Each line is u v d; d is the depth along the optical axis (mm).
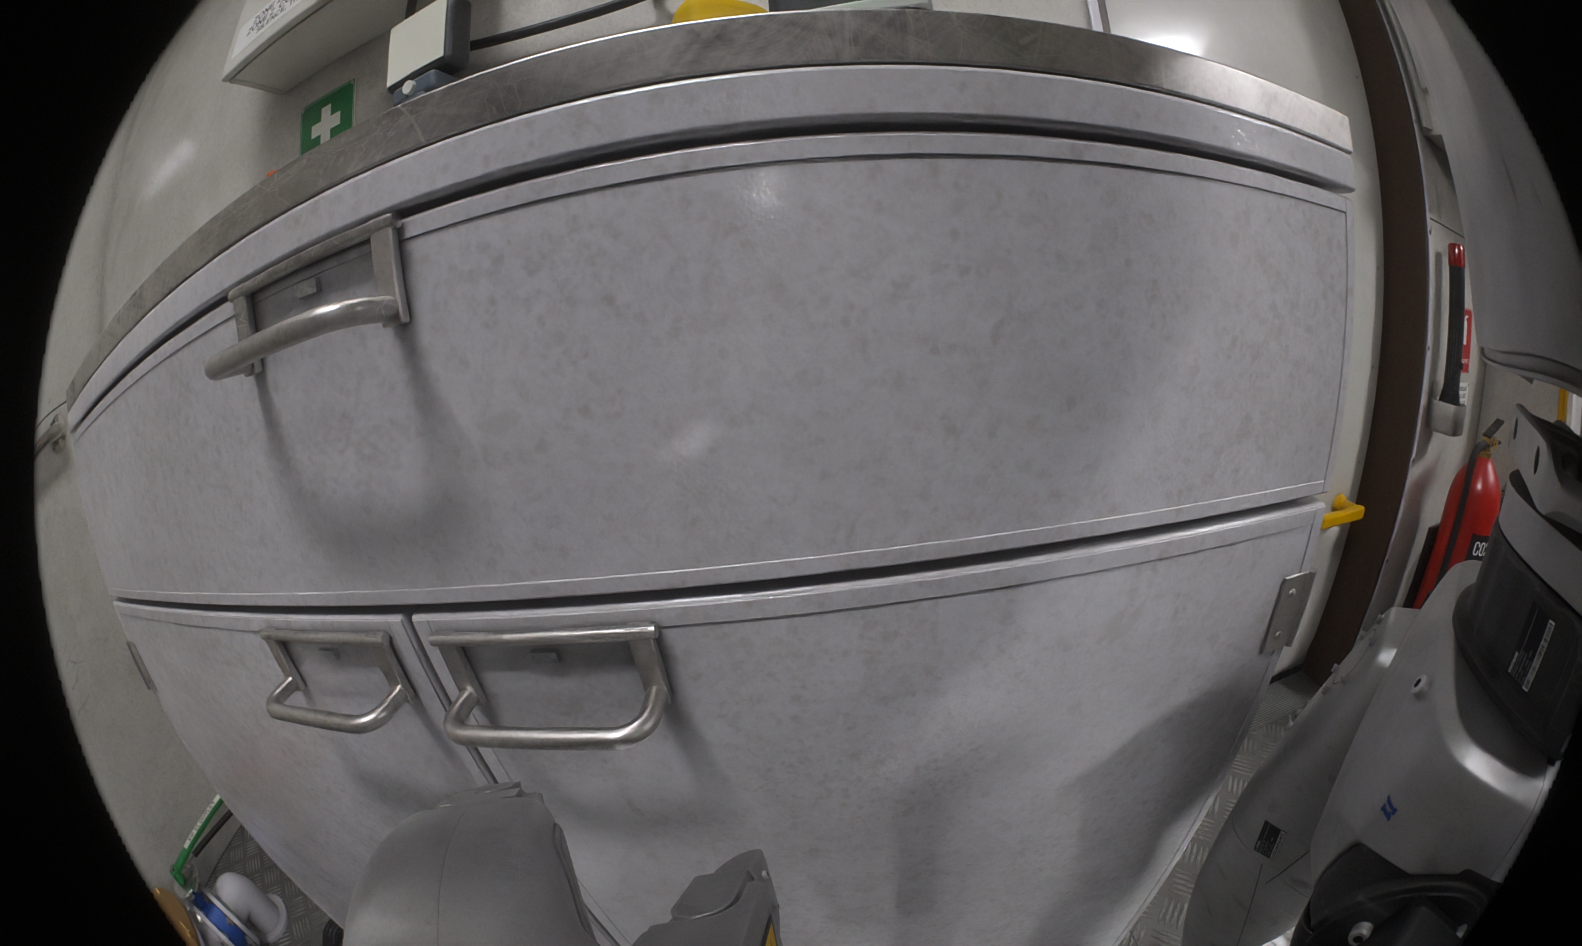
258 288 129
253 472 157
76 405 110
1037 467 183
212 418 146
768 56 130
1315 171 146
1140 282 163
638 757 217
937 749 228
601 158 142
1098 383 174
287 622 182
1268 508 207
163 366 131
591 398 163
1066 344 169
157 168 284
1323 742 168
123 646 385
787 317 160
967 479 183
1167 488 191
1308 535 209
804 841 246
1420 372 574
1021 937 325
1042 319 165
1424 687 70
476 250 143
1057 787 249
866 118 140
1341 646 799
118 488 143
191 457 149
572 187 140
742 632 197
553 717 207
